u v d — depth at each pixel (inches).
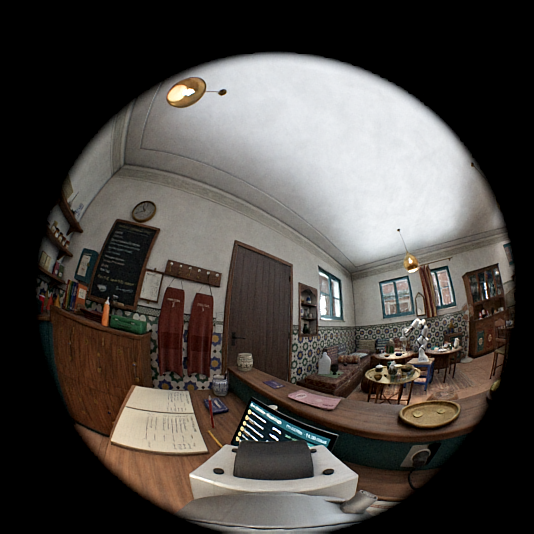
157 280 38.47
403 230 73.83
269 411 9.83
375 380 45.28
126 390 15.23
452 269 59.02
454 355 29.96
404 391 47.01
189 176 47.44
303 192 64.99
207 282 51.32
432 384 36.03
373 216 71.66
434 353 43.58
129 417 5.42
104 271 22.78
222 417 14.54
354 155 35.60
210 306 49.70
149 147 19.78
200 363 41.94
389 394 51.57
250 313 63.12
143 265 34.62
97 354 11.75
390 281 124.15
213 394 21.60
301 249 98.69
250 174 53.94
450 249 59.08
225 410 16.18
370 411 8.63
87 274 15.46
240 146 37.25
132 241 31.38
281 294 77.77
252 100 14.38
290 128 28.65
